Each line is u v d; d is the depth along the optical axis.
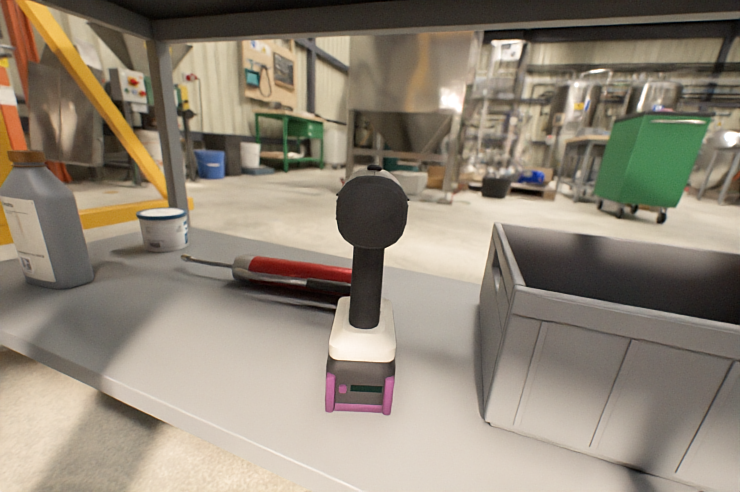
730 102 7.698
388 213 0.258
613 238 0.482
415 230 1.854
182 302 0.513
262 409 0.321
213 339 0.426
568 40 8.443
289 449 0.282
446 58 2.535
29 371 0.593
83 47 2.083
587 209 3.223
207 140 3.611
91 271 0.556
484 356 0.385
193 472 0.438
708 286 0.461
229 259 0.707
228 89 4.178
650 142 2.516
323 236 1.596
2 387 0.553
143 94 2.436
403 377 0.382
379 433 0.304
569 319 0.257
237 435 0.292
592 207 3.398
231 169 3.674
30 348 0.396
